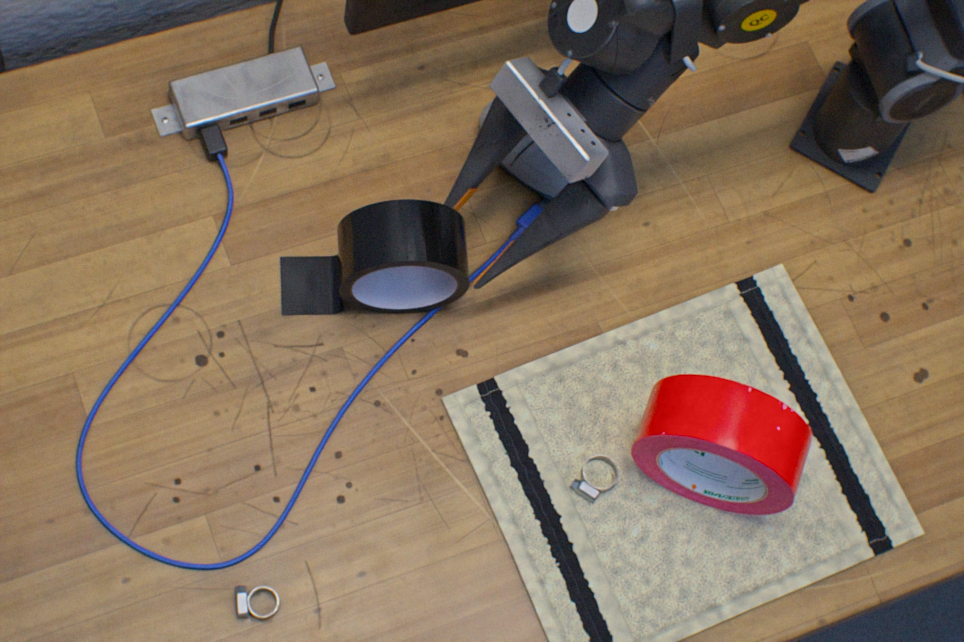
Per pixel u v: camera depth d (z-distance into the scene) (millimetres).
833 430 1262
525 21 1372
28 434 1190
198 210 1272
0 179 1262
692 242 1313
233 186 1283
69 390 1206
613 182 1139
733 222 1324
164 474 1191
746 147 1352
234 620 1157
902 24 1231
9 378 1204
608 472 1227
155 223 1263
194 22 1335
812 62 1391
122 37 1382
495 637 1175
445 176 1309
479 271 1276
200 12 1393
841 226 1335
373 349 1246
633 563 1204
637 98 1124
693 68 1117
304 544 1184
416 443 1222
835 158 1347
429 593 1181
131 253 1252
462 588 1185
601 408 1246
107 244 1252
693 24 1078
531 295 1279
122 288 1240
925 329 1309
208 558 1171
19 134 1278
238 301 1248
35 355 1212
